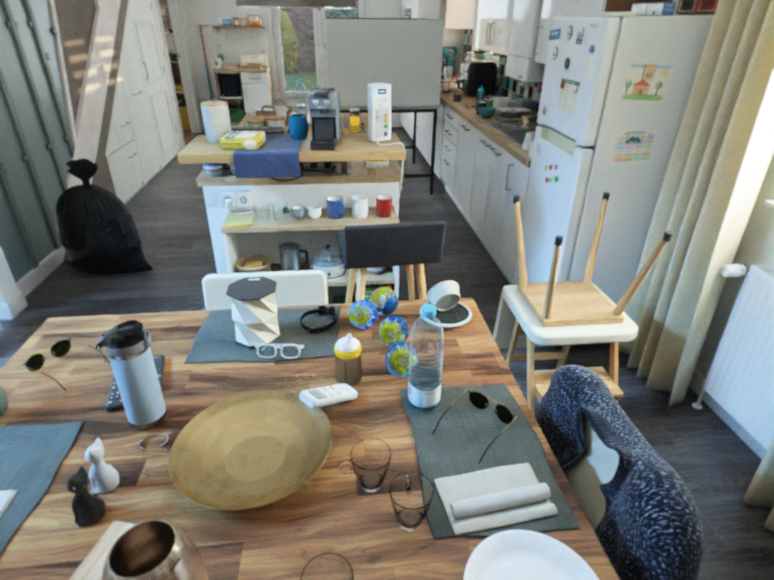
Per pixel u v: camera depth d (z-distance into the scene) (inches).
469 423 46.89
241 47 294.05
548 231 102.00
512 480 41.08
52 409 48.52
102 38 178.25
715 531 71.32
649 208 93.94
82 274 138.32
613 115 85.04
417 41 174.89
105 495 39.99
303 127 93.49
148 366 43.95
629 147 87.96
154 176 220.89
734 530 71.54
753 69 70.10
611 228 95.05
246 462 42.62
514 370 102.30
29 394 50.40
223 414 46.10
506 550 35.82
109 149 178.42
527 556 35.66
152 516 38.33
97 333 59.85
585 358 106.15
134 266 138.41
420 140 248.42
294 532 37.14
